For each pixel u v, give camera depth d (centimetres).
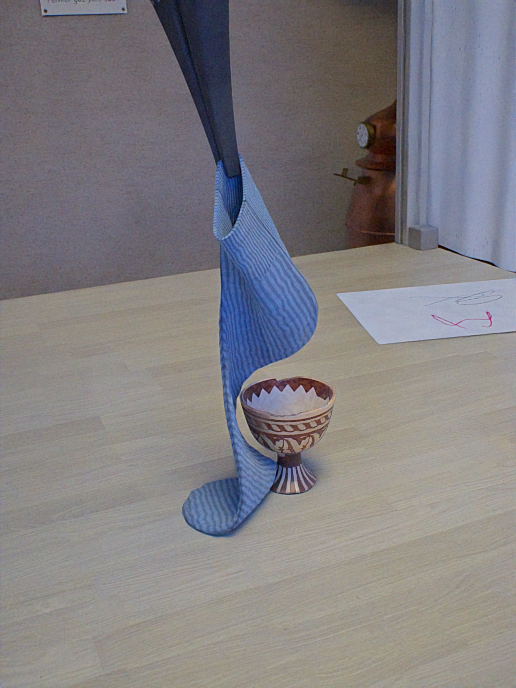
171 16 46.6
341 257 129.2
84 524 57.0
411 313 99.2
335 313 101.1
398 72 127.4
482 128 117.2
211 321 100.4
